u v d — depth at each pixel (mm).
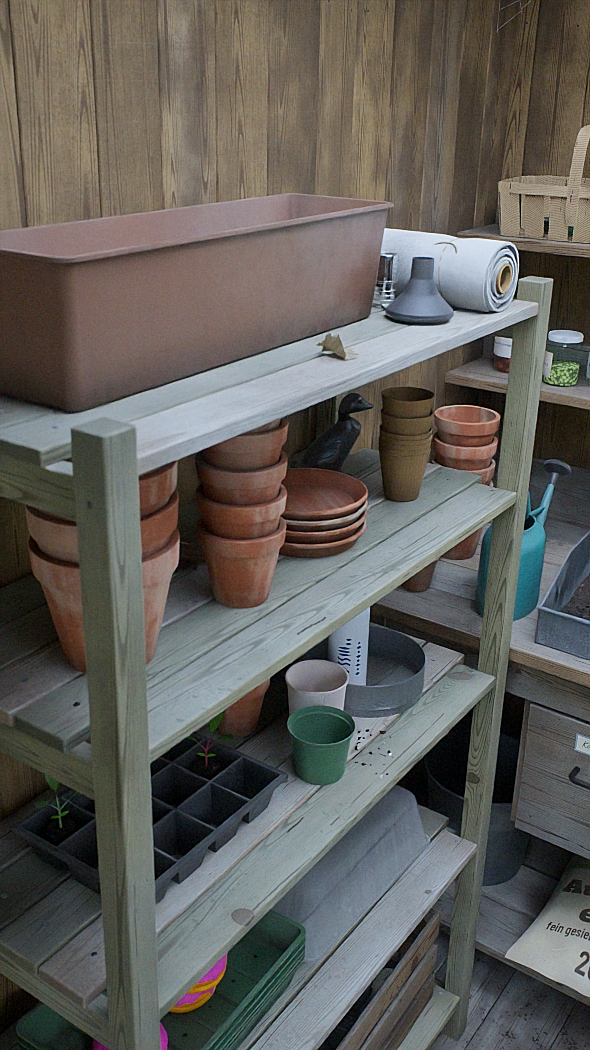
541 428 2353
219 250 1097
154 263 1019
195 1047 1467
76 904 1286
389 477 1593
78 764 1030
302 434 1829
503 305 1481
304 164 1641
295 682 1641
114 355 1013
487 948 2153
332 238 1273
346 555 1427
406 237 1494
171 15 1334
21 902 1288
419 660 1770
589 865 2260
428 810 2021
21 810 1447
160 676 1133
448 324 1393
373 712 1666
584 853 1938
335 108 1672
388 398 1543
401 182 1894
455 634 1908
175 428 965
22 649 1180
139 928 1069
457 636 1907
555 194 1940
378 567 1395
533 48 2106
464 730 2421
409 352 1250
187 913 1276
